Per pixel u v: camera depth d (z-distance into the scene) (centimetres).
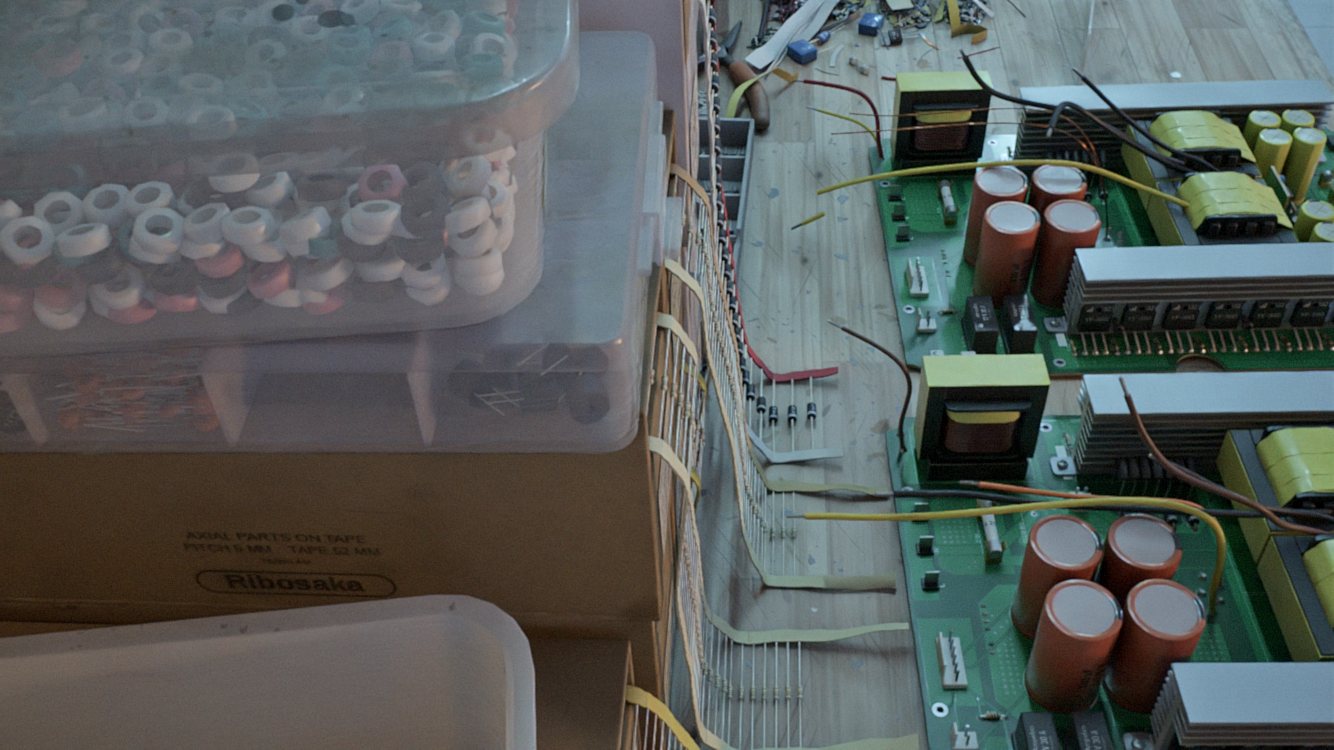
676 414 55.9
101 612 47.2
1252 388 59.6
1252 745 49.4
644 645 46.5
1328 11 242.0
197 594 45.7
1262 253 66.6
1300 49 90.6
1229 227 68.0
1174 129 73.9
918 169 73.3
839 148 84.1
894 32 93.1
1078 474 62.5
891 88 89.1
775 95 89.1
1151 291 66.3
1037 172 71.6
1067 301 69.5
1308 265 65.8
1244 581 57.5
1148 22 94.2
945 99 77.7
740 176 81.3
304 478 40.9
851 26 95.5
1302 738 48.0
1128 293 66.3
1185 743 48.4
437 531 42.3
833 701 54.4
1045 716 50.8
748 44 94.2
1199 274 65.6
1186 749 49.7
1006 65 90.7
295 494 41.5
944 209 76.3
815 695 54.7
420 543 42.8
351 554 43.5
